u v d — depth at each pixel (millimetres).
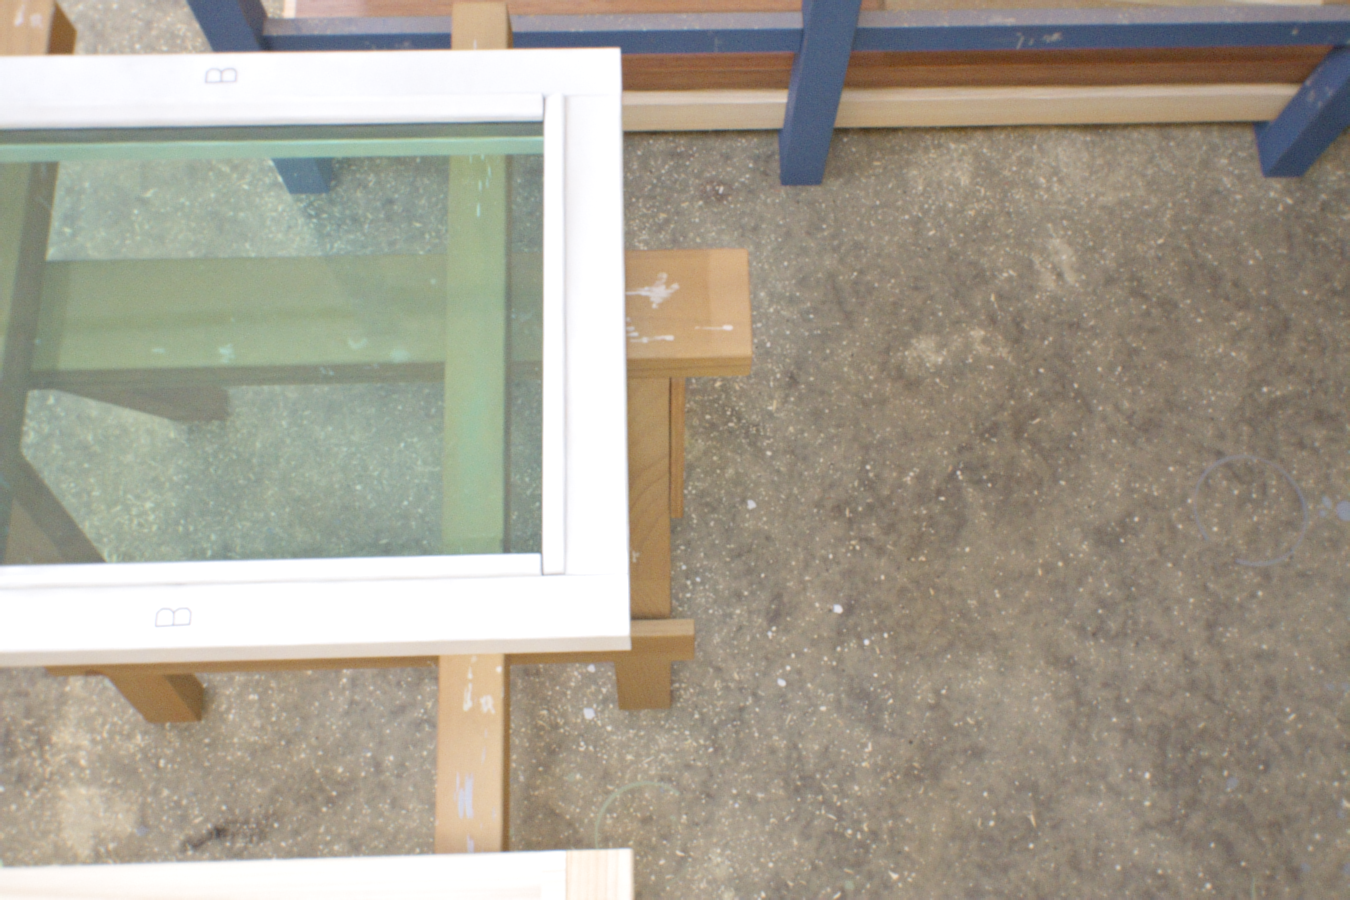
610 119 994
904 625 1748
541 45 1628
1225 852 1669
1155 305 1894
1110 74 1815
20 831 1647
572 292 951
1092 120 1916
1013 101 1862
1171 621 1757
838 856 1658
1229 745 1709
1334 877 1663
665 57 1784
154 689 1598
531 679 1716
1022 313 1886
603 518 901
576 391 928
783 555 1773
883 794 1682
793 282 1893
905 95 1851
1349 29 1647
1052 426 1836
